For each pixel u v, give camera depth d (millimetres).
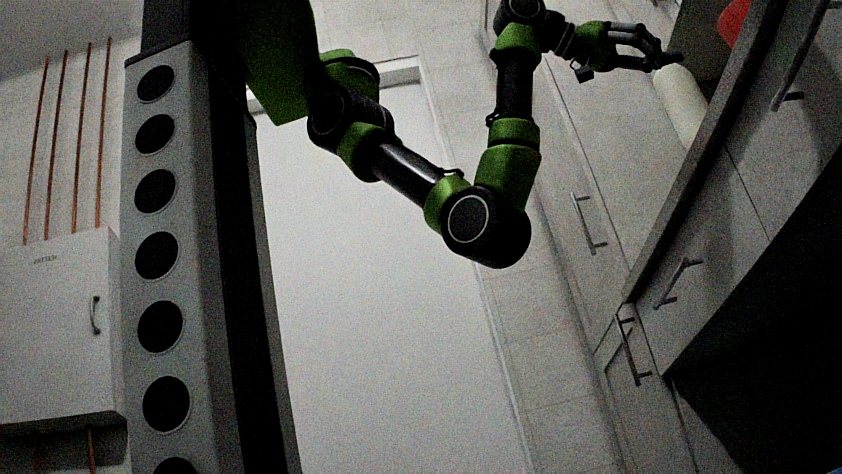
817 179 768
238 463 737
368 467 1896
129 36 2594
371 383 2013
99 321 1887
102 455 1828
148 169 888
